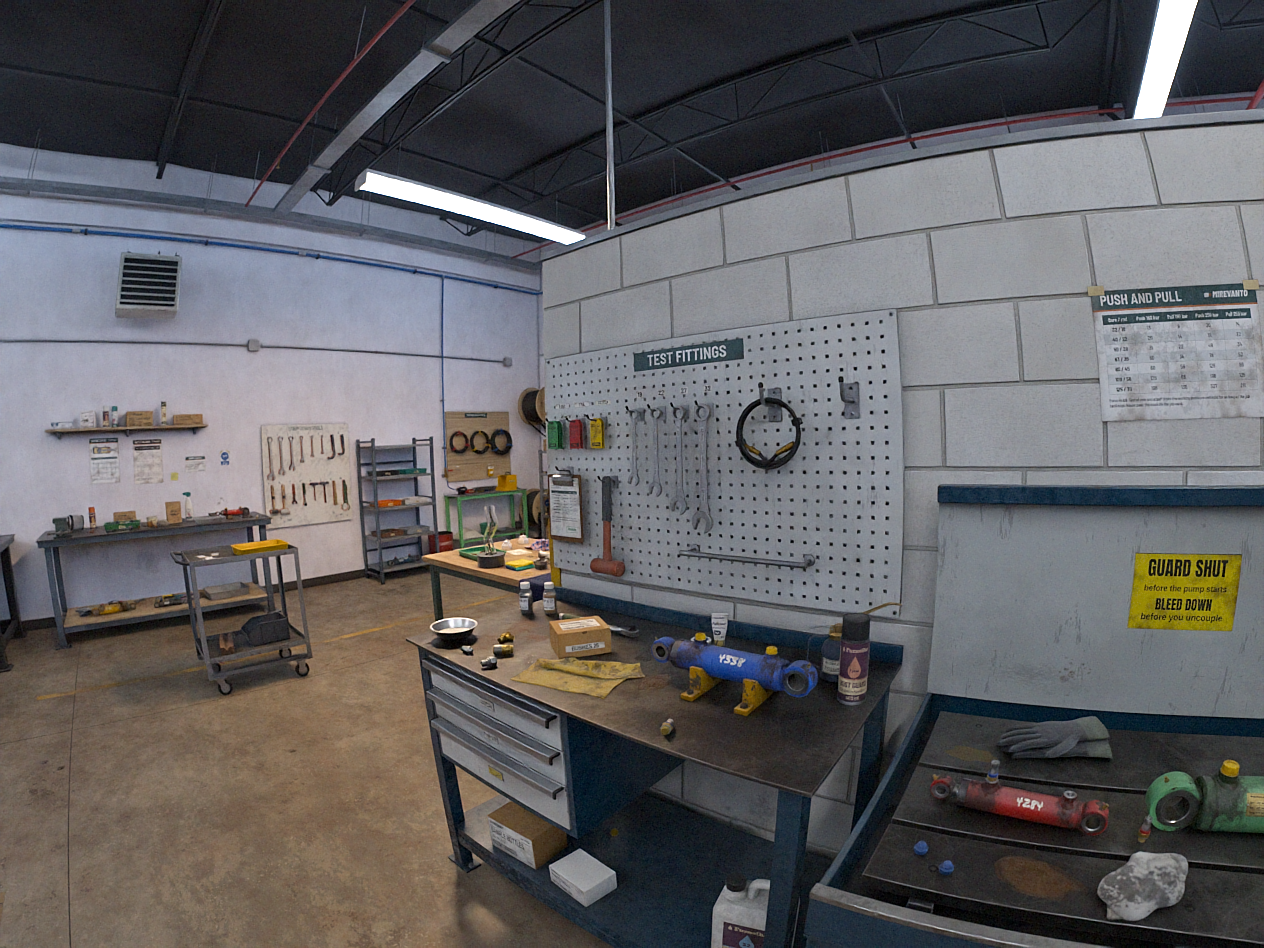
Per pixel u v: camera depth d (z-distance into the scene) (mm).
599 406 1920
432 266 6654
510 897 1496
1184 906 394
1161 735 784
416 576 6129
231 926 1119
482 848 1541
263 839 1588
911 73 3119
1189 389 867
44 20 1760
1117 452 988
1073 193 994
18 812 1230
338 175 5149
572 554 2039
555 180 5905
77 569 3540
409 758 2361
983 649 1130
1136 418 954
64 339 3437
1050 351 1077
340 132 3513
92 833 1298
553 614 1893
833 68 3751
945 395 1247
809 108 4395
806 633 1462
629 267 1838
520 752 1324
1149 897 412
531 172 5619
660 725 1098
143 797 1621
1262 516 716
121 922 968
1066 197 1007
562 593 2056
